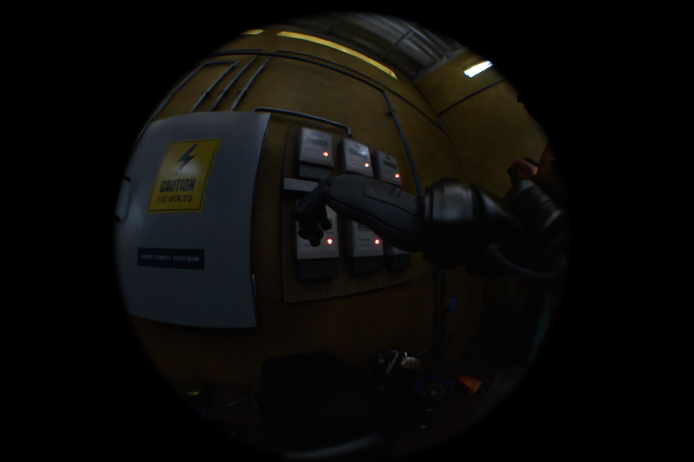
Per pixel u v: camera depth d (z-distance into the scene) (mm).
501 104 772
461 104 1322
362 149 596
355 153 572
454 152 1643
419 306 713
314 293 466
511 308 993
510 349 759
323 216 182
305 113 578
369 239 529
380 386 314
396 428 99
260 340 372
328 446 71
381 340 572
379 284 588
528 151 712
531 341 505
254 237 422
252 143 315
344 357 484
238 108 423
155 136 153
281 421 109
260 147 325
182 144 213
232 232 275
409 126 1053
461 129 1471
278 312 417
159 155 174
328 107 653
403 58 1539
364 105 811
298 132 527
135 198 137
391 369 433
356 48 1310
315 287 471
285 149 502
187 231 223
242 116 304
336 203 111
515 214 64
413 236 95
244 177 300
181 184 219
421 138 1110
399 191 109
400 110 1071
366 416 128
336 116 664
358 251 501
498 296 1182
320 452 60
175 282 193
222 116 272
